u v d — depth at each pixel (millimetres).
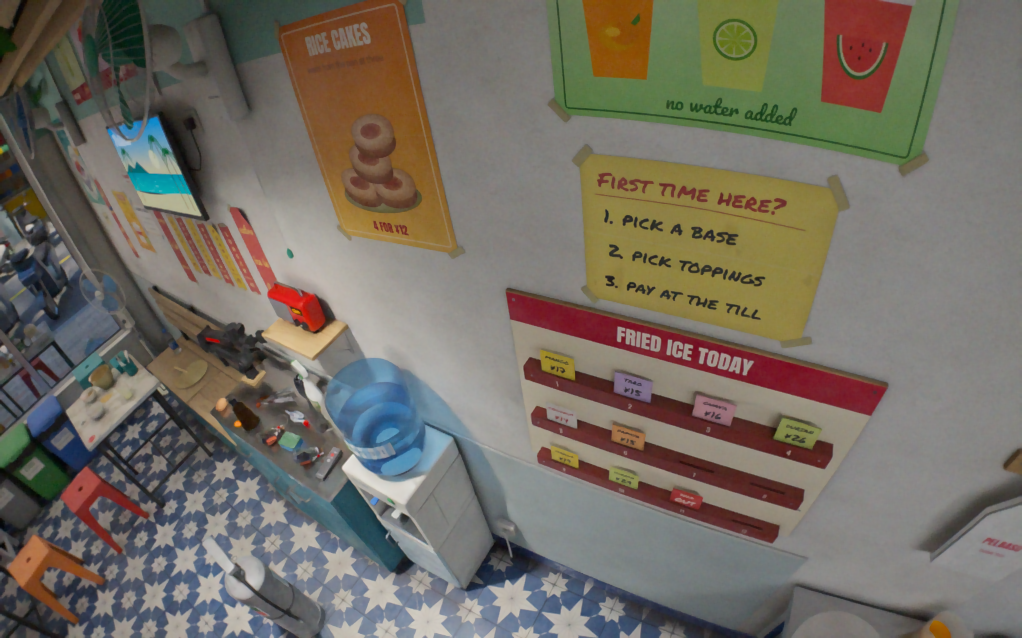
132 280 3358
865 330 660
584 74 657
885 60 430
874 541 928
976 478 671
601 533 1600
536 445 1396
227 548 2322
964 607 882
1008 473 622
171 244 2143
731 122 592
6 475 2330
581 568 1940
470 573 2077
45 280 4753
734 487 1002
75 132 2007
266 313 1928
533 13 631
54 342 3428
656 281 831
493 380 1310
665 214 739
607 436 1147
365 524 1844
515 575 2105
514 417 1380
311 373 2069
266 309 1899
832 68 473
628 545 1561
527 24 647
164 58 859
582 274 913
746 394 865
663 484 1197
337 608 2037
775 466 941
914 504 797
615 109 670
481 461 1695
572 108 704
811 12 446
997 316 510
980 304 518
